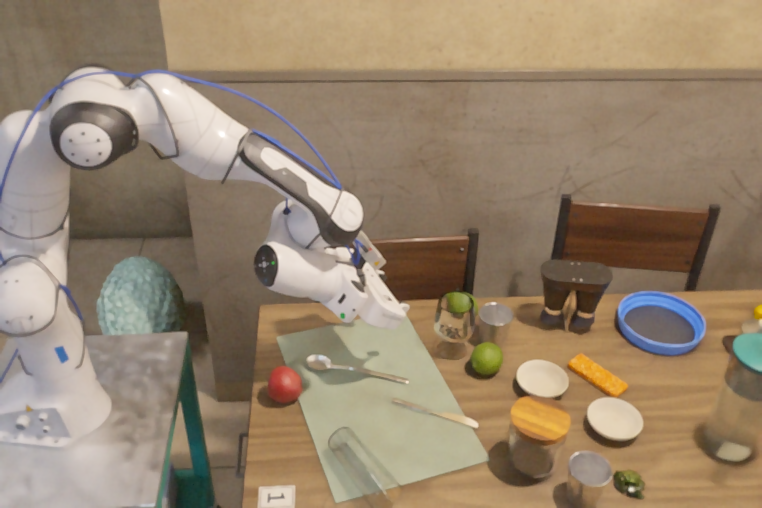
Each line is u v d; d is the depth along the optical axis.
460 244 1.728
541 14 1.779
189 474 1.948
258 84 1.831
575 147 1.987
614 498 1.317
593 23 1.799
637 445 1.413
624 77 1.877
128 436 1.465
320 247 1.345
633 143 1.991
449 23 1.777
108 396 1.541
